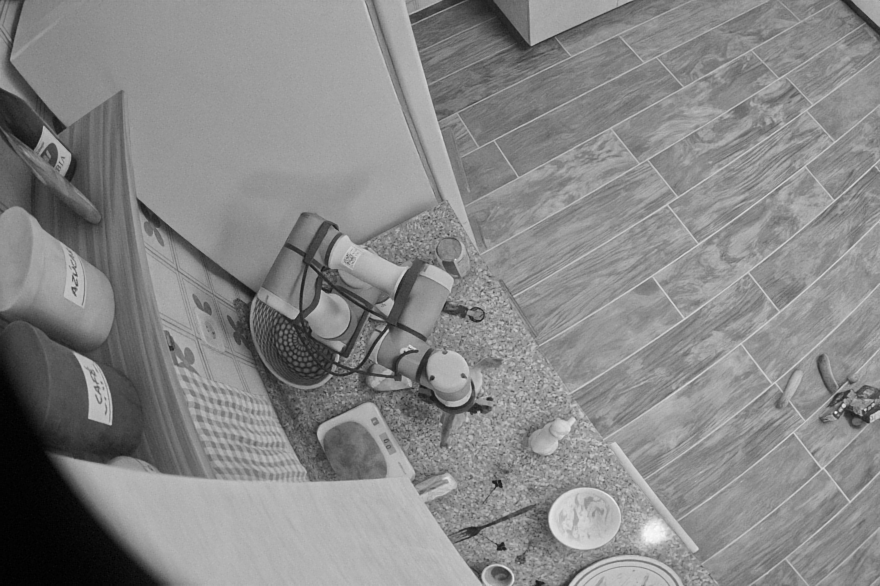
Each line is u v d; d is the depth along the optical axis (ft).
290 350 3.591
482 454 3.290
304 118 3.020
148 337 1.312
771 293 6.908
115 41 1.877
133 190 1.637
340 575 0.732
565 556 2.869
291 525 0.725
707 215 7.556
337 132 3.277
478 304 3.916
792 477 5.469
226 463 1.825
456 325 3.819
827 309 6.747
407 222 4.259
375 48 2.980
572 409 3.498
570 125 8.335
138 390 1.203
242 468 1.918
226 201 3.064
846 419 5.850
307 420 3.313
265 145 2.966
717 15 9.691
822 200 7.681
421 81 3.406
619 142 8.188
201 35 2.201
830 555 4.748
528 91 8.664
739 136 8.284
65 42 1.670
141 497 0.398
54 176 1.246
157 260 2.670
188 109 2.425
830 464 5.515
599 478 3.212
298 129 3.050
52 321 1.029
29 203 1.488
